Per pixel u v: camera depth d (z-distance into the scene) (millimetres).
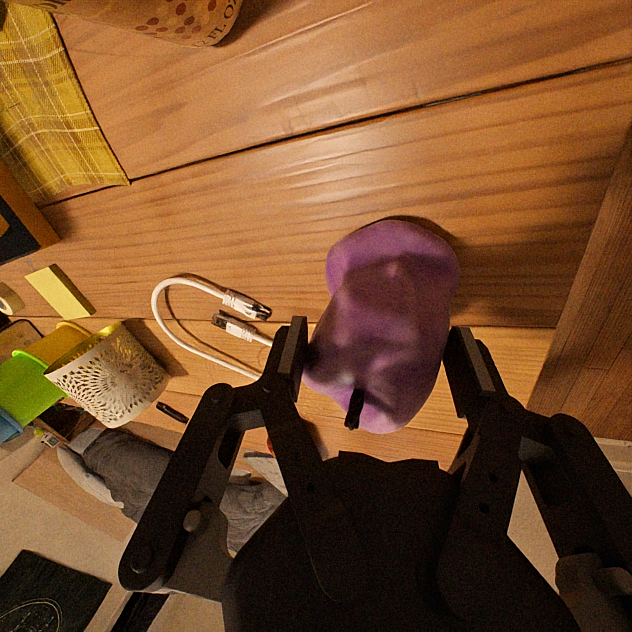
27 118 218
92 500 2530
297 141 171
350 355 116
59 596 2296
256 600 60
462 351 115
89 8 88
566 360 985
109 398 320
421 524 70
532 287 180
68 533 2385
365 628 57
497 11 115
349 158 168
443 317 131
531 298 184
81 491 2443
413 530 69
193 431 90
